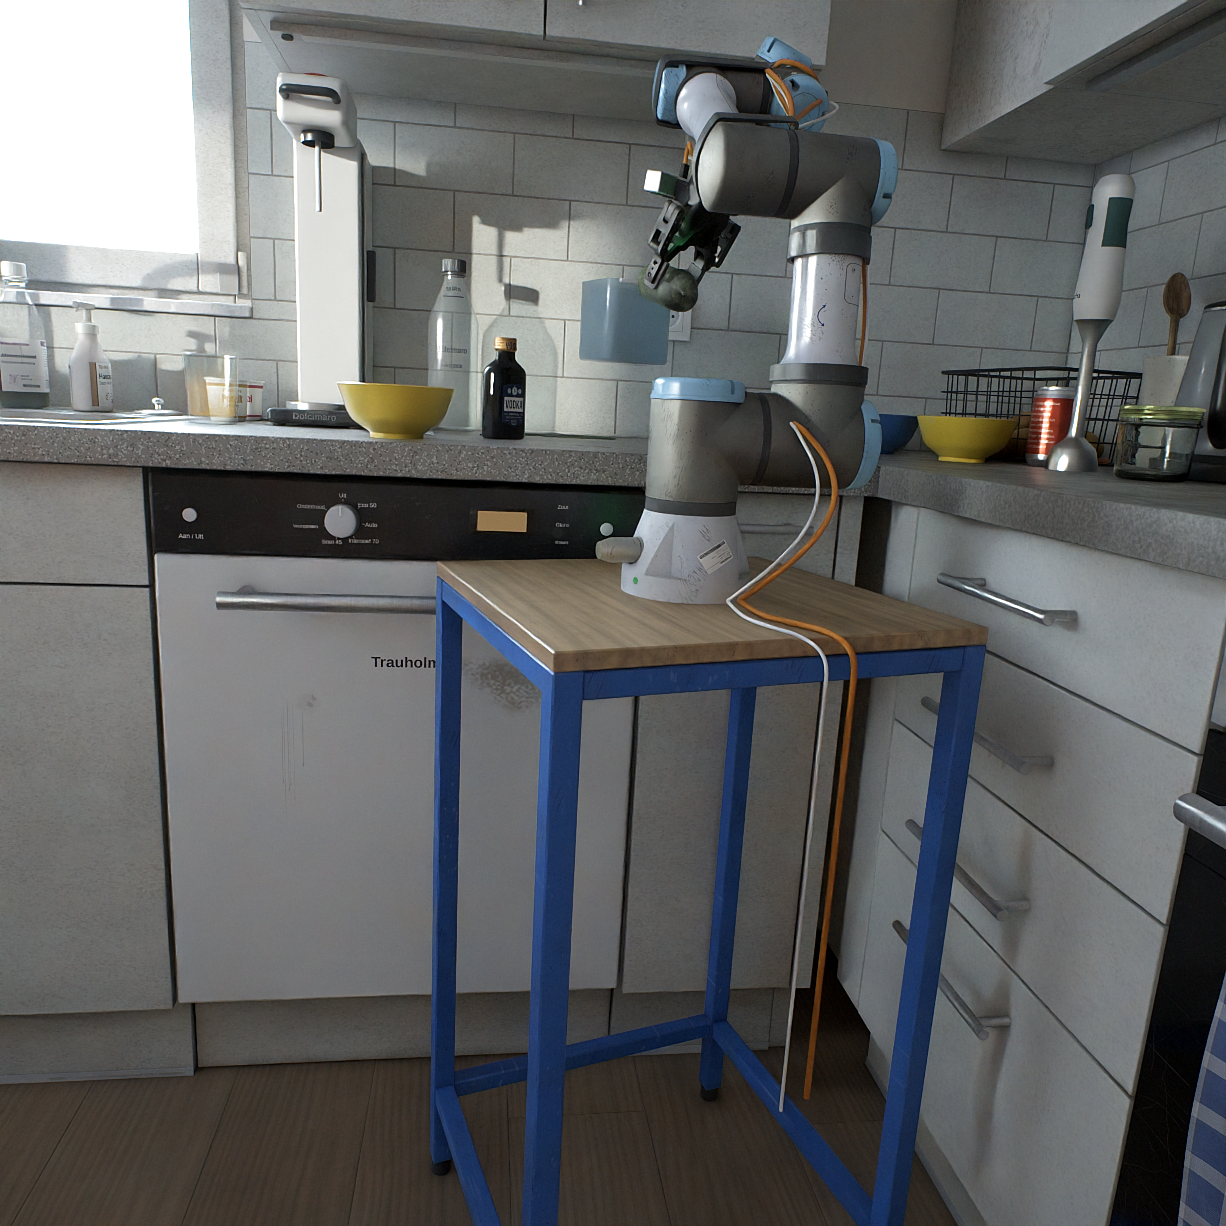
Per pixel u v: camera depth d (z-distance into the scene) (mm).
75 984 1201
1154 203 1568
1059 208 1729
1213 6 1067
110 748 1140
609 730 1221
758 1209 1147
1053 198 1724
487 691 1187
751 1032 1430
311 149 1420
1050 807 872
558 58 1309
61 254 1619
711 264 1222
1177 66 1245
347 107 1311
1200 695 694
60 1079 1294
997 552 971
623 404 1703
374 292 1505
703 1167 1206
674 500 868
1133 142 1575
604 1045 1232
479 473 1087
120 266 1635
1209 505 732
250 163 1536
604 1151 1224
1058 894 857
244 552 1107
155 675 1133
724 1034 1266
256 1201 1120
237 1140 1210
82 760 1139
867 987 1267
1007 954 937
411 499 1118
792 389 872
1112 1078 783
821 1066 1407
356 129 1403
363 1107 1277
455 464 1081
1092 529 747
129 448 1031
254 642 1135
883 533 1295
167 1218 1091
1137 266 1606
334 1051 1355
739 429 853
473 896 1248
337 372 1495
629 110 1548
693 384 840
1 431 1010
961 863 1029
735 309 1692
